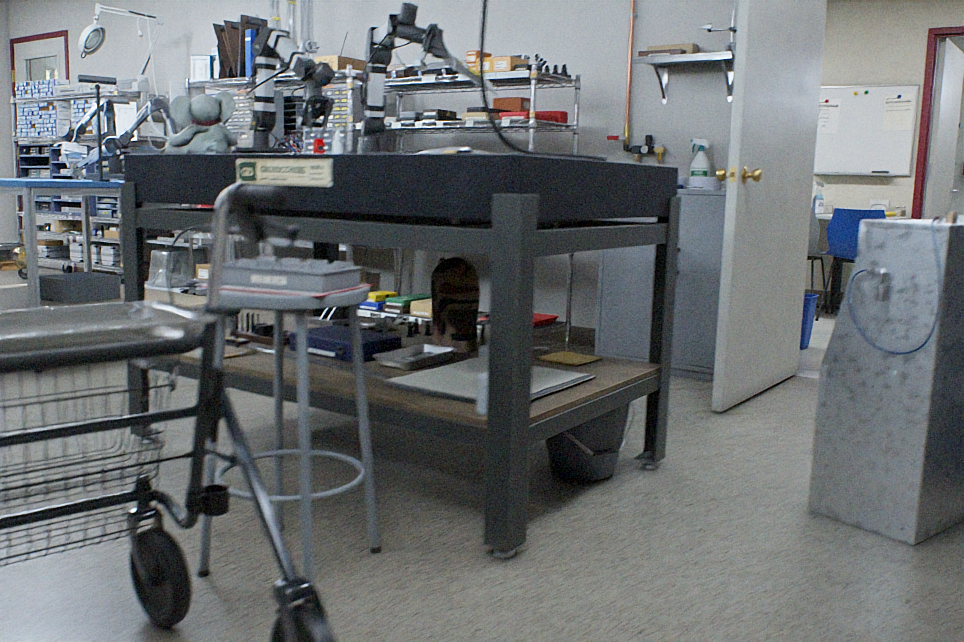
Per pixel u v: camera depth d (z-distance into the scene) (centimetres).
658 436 274.9
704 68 438.4
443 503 244.6
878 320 225.2
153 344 134.5
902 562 211.9
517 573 201.5
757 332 371.9
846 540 224.9
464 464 279.2
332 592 189.6
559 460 266.3
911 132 662.0
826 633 176.7
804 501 253.0
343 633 172.4
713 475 274.4
